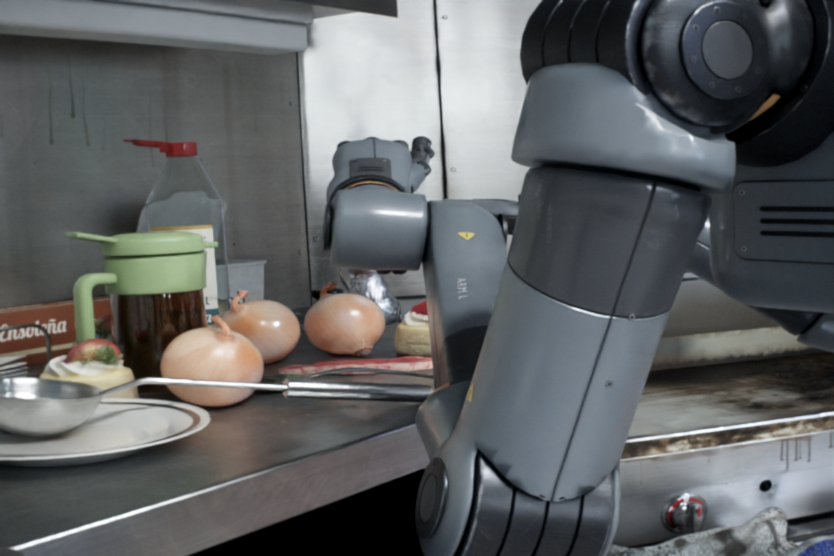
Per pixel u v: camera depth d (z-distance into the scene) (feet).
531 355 1.752
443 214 2.747
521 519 1.774
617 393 1.767
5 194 3.865
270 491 2.229
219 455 2.349
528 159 1.762
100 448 2.374
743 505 4.238
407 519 3.253
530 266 1.751
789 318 3.131
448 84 5.291
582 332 1.722
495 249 2.665
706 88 1.645
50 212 4.029
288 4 4.280
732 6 1.648
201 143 4.627
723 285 2.096
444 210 2.760
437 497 1.843
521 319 1.762
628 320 1.727
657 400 4.827
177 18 3.861
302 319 4.548
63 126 4.056
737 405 4.633
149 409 2.649
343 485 2.421
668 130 1.633
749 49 1.678
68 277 4.107
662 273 1.725
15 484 2.121
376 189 2.815
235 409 2.859
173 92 4.487
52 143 4.020
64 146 4.065
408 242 2.736
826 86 1.751
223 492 2.118
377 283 4.117
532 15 1.812
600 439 1.781
